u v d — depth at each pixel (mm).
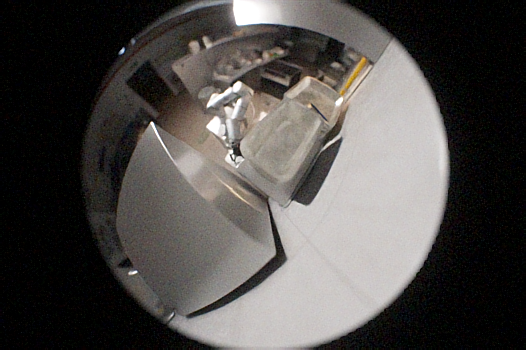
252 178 481
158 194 171
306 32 1801
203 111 2213
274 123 333
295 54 2932
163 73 1502
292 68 1558
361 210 92
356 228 82
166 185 177
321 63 2807
